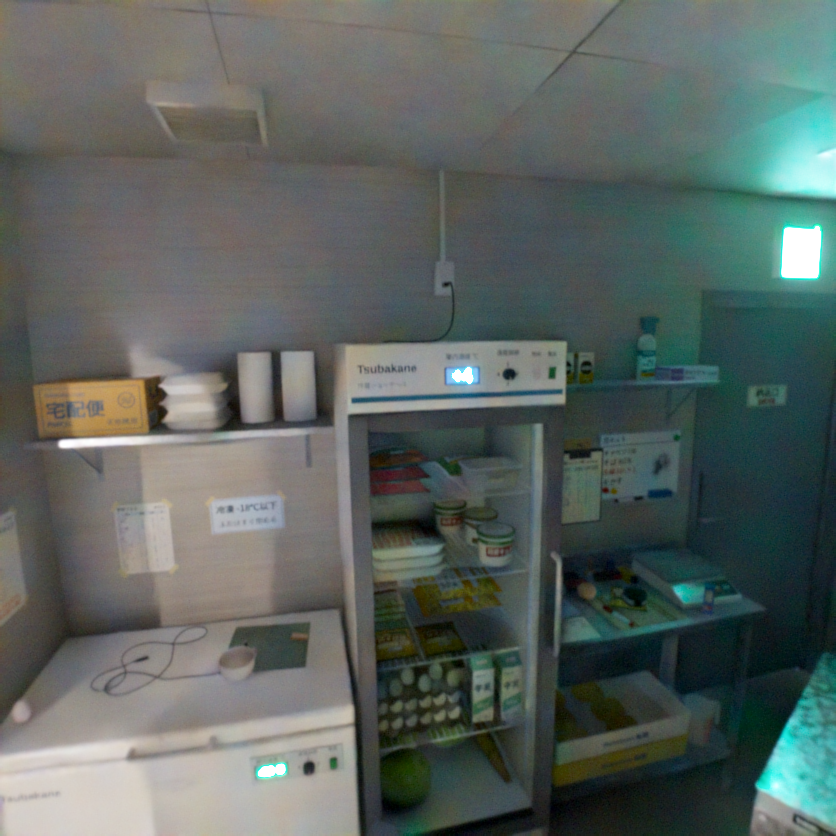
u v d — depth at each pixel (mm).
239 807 1337
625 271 2045
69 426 1447
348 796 1406
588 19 938
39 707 1350
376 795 1442
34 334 1610
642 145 1588
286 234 1741
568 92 1236
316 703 1380
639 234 2036
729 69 1112
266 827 1363
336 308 1814
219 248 1700
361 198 1779
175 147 1534
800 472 2502
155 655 1598
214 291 1716
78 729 1273
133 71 1084
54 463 1677
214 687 1446
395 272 1842
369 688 1388
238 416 1791
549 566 1460
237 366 1766
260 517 1856
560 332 2018
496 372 1340
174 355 1716
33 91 1141
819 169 1791
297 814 1378
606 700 2052
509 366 1346
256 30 957
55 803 1225
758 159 1701
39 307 1603
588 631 1712
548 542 1448
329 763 1373
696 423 2217
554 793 1767
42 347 1621
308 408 1683
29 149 1486
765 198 2147
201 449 1778
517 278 1947
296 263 1762
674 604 1872
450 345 1303
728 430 2362
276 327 1777
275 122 1383
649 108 1322
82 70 1066
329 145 1563
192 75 1114
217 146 1541
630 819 1875
